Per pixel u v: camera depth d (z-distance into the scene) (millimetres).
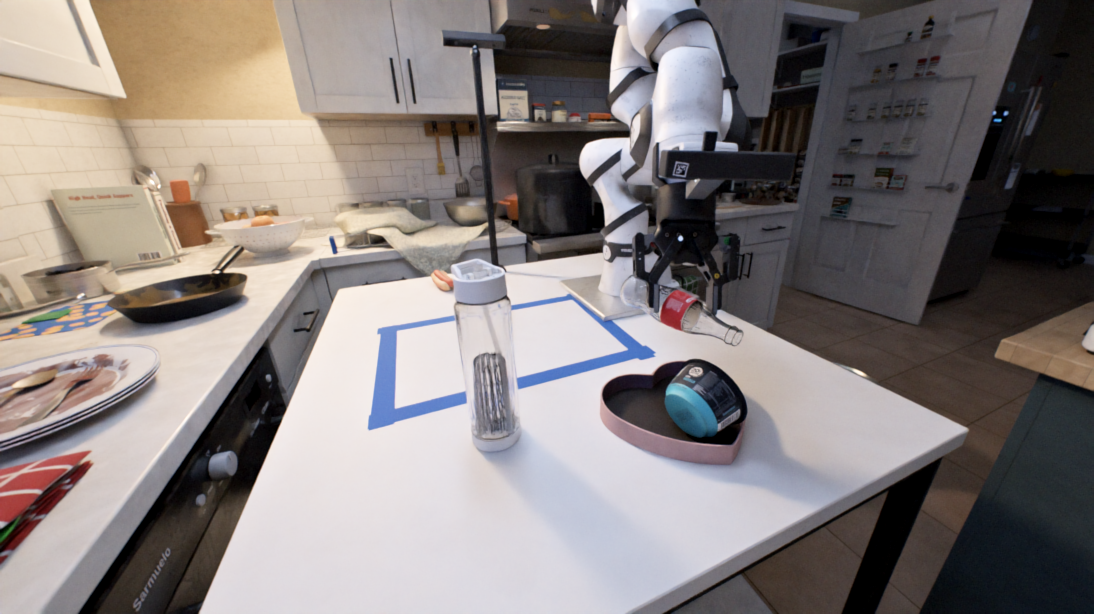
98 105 1354
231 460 589
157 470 440
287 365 949
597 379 655
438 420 565
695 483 448
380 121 1776
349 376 683
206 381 594
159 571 443
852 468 463
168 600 449
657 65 675
